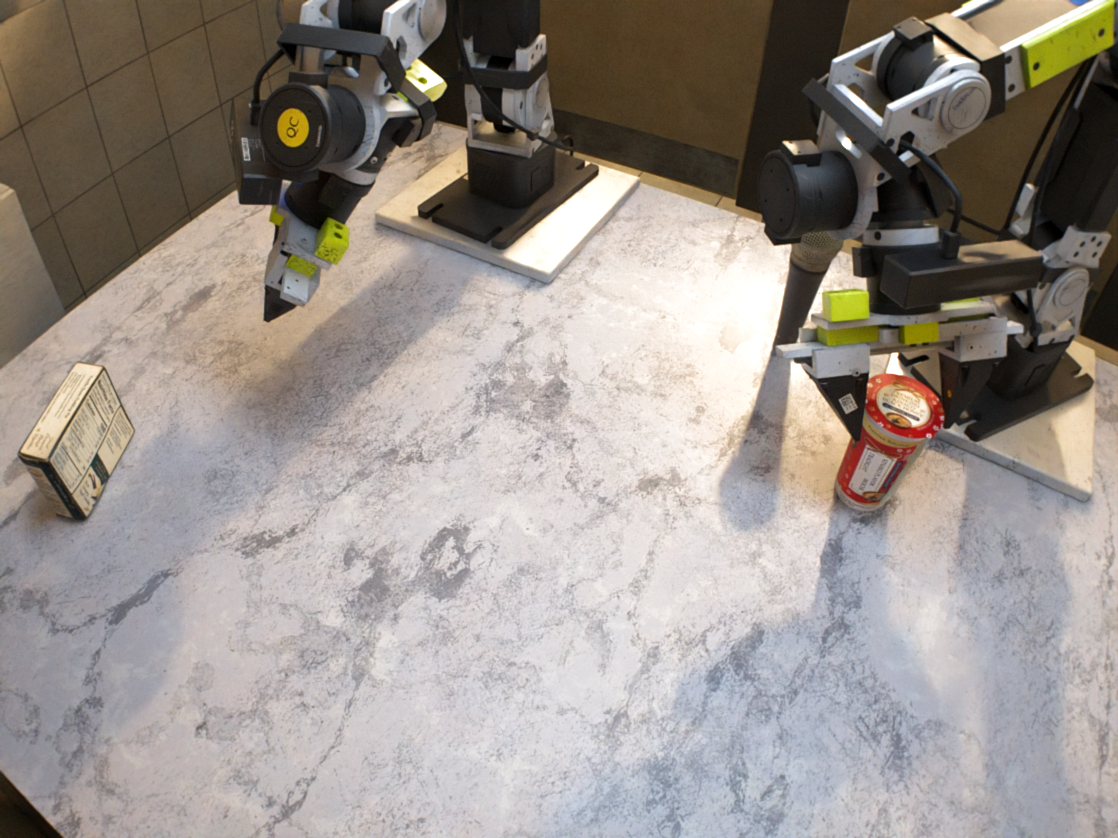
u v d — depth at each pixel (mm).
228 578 601
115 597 582
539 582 607
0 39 1362
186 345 784
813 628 579
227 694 534
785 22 1895
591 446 701
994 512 652
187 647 557
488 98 743
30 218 1633
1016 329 556
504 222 890
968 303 559
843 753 509
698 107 2195
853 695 540
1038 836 452
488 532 638
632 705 539
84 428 614
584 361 774
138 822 461
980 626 574
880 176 483
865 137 468
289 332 798
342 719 526
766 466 688
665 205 967
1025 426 703
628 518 649
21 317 1339
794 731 523
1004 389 708
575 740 521
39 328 1390
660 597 599
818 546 630
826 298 551
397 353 778
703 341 797
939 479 678
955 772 493
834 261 899
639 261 886
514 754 513
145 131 1852
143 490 656
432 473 678
